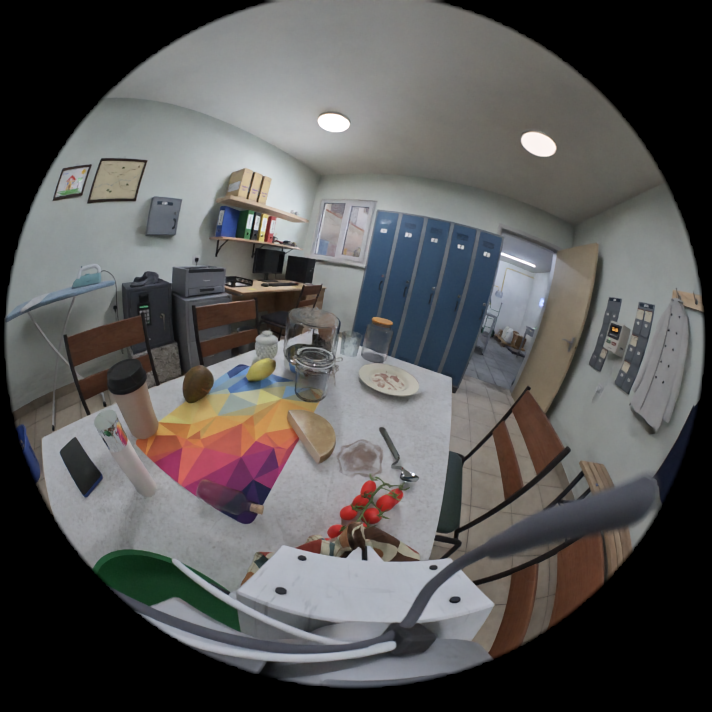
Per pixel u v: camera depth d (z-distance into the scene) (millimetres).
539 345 1972
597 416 831
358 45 333
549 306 1869
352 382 667
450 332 2104
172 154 883
